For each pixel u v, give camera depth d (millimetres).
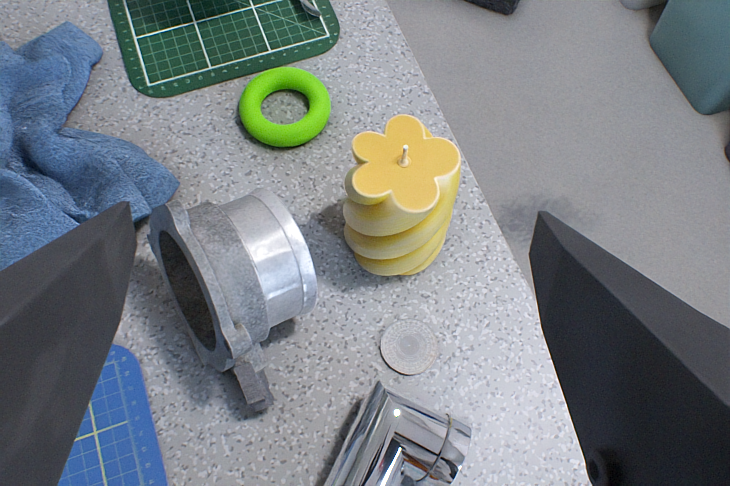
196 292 444
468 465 419
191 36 555
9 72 488
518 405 435
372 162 393
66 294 100
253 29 559
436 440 380
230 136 518
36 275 97
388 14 570
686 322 91
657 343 87
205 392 436
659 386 87
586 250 110
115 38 556
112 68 543
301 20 563
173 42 552
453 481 377
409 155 395
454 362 446
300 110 528
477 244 482
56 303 97
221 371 404
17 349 89
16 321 88
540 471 418
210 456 419
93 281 108
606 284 100
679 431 84
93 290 108
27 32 557
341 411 432
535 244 127
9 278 95
